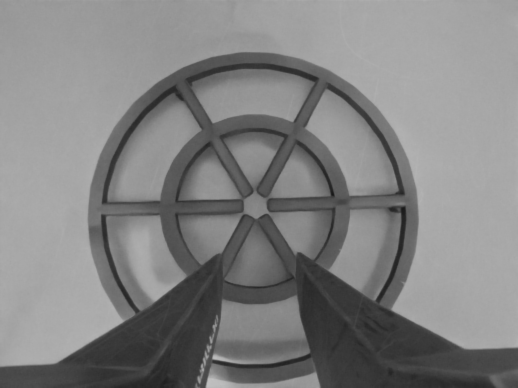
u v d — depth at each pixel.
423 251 0.165
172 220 0.142
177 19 0.183
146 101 0.152
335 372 0.061
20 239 0.151
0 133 0.162
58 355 0.142
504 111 0.187
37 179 0.158
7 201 0.155
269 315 0.154
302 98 0.177
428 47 0.192
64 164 0.161
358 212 0.167
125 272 0.153
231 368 0.131
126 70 0.174
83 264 0.152
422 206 0.170
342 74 0.182
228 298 0.137
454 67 0.190
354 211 0.167
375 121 0.158
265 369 0.132
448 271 0.164
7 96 0.166
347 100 0.163
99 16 0.181
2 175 0.157
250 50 0.181
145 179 0.163
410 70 0.187
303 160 0.170
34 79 0.170
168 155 0.166
